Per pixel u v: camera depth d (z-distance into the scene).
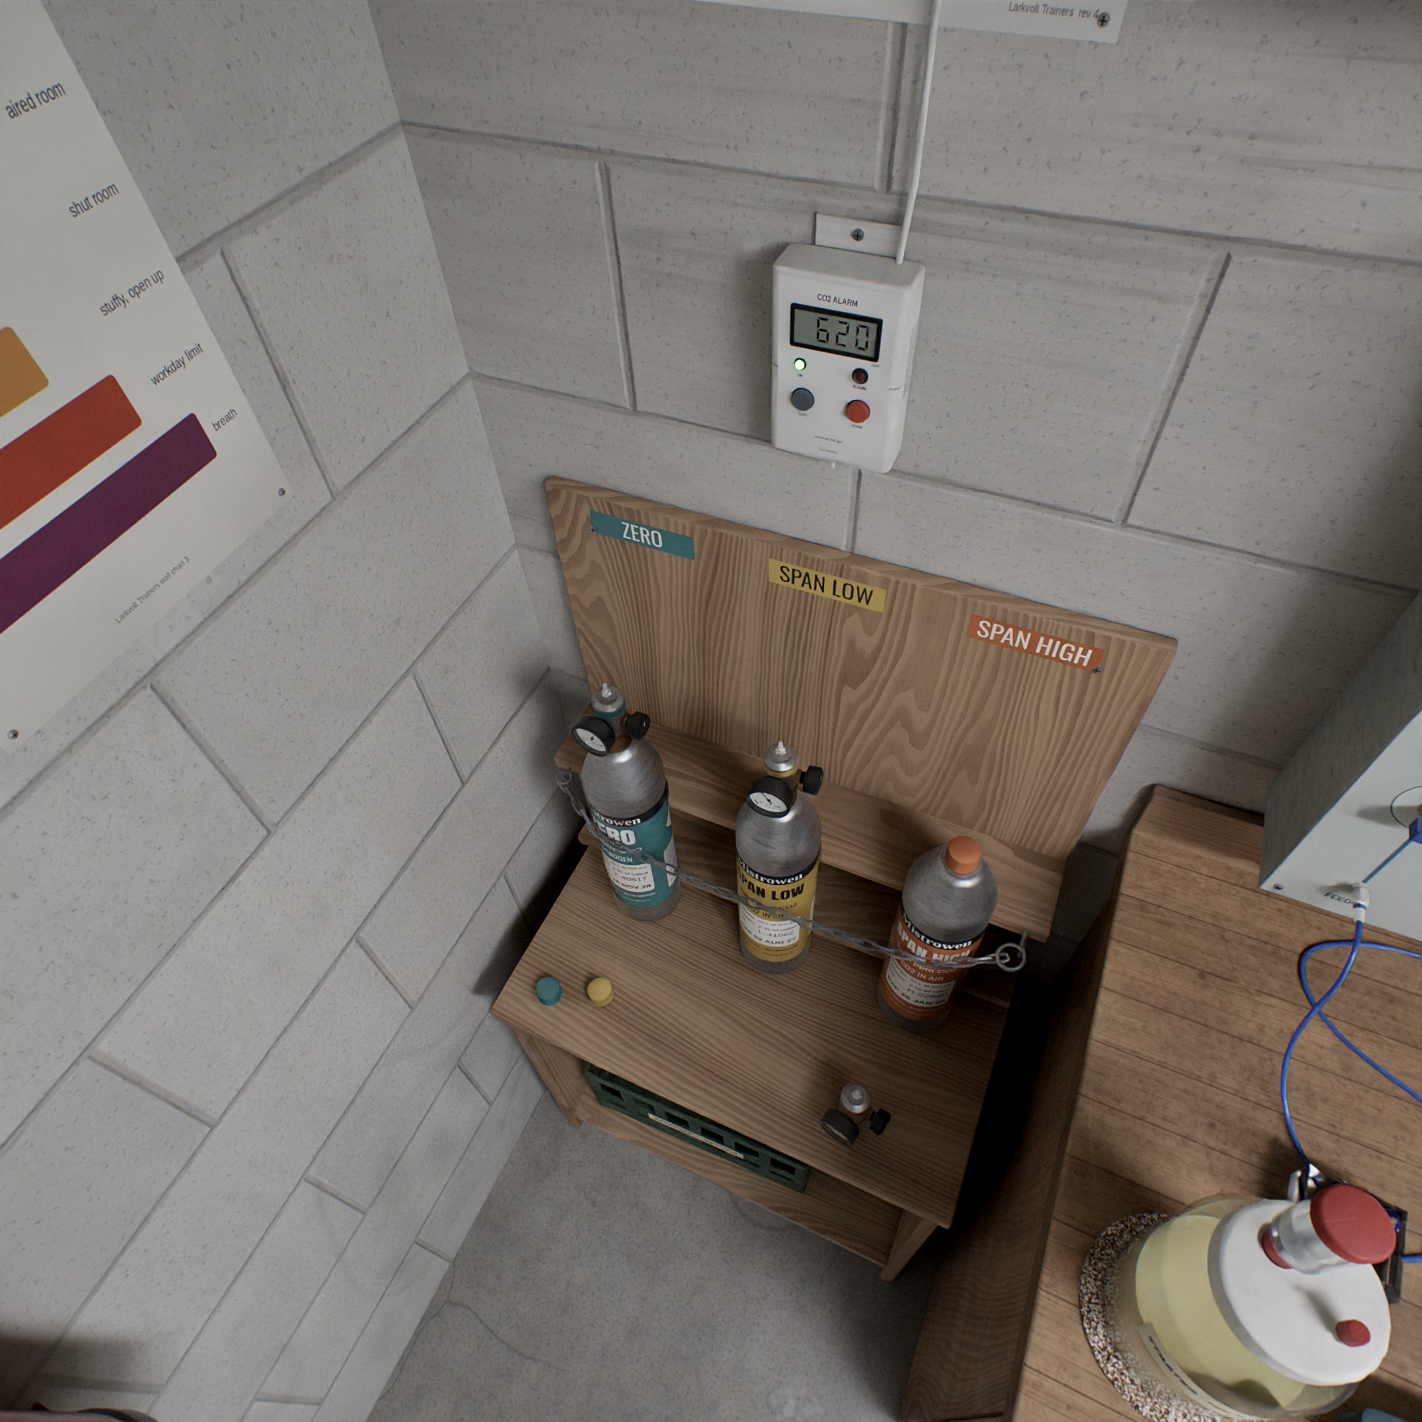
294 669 0.752
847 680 0.907
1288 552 0.637
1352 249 0.496
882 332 0.601
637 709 1.110
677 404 0.768
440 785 1.010
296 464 0.689
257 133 0.581
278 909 0.824
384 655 0.853
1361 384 0.542
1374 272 0.500
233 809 0.737
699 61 0.564
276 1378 1.075
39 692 0.558
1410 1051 0.764
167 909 0.705
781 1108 1.064
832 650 0.883
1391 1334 0.648
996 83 0.508
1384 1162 0.714
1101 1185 0.713
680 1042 1.117
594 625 1.019
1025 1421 0.627
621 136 0.619
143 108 0.515
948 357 0.637
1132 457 0.634
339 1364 1.215
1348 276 0.506
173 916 0.713
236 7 0.546
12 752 0.554
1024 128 0.518
